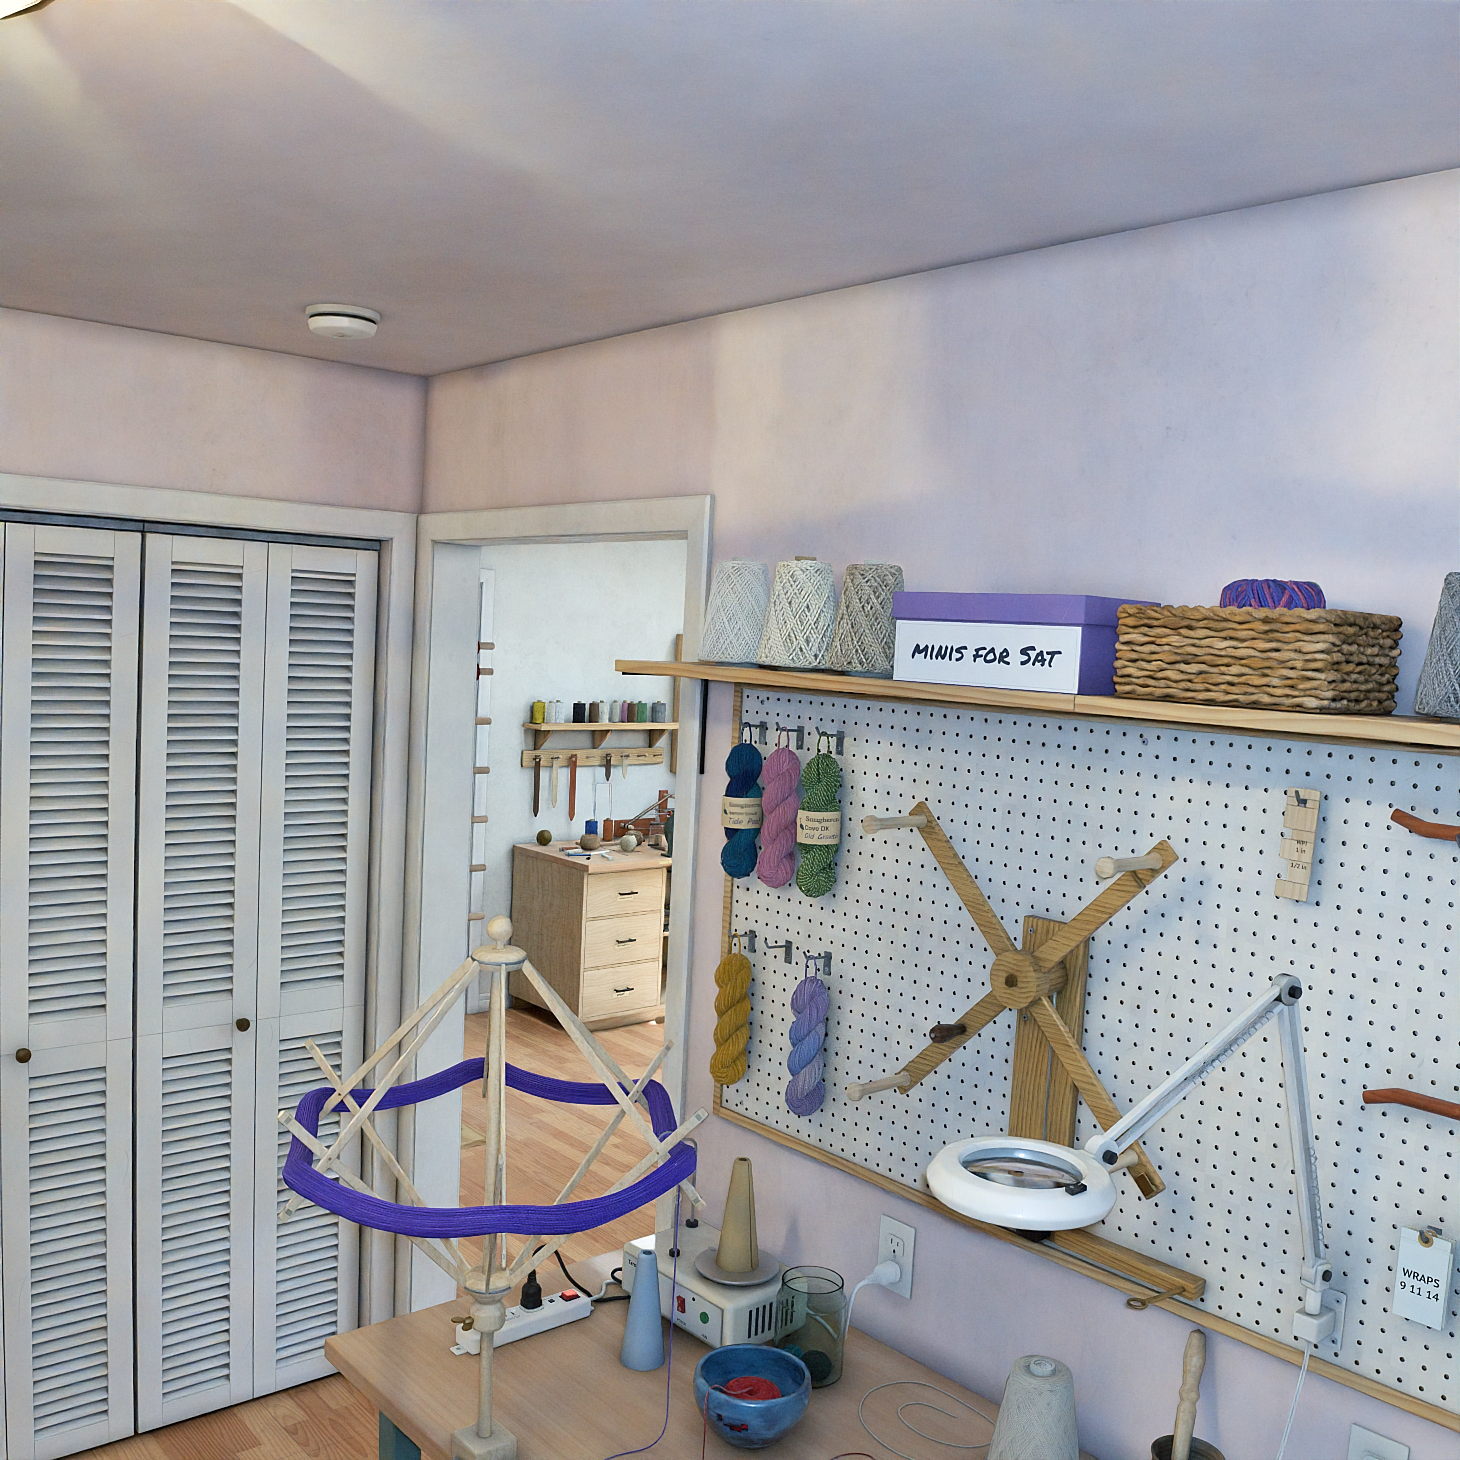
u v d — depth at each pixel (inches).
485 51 53.00
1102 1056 72.31
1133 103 54.75
